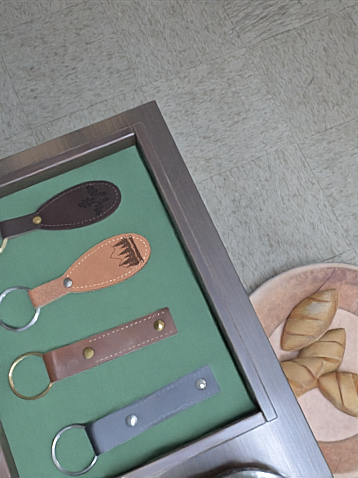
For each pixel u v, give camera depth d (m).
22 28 1.514
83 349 0.368
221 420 0.360
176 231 0.394
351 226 1.367
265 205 1.380
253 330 0.382
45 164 0.388
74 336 0.374
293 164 1.410
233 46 1.502
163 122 0.424
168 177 0.412
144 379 0.366
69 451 0.354
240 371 0.366
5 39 1.504
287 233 1.361
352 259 1.344
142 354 0.371
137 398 0.363
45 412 0.360
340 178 1.400
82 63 1.486
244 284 1.327
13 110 1.447
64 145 0.418
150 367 0.368
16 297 0.380
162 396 0.361
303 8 1.535
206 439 0.340
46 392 0.360
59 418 0.359
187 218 0.403
